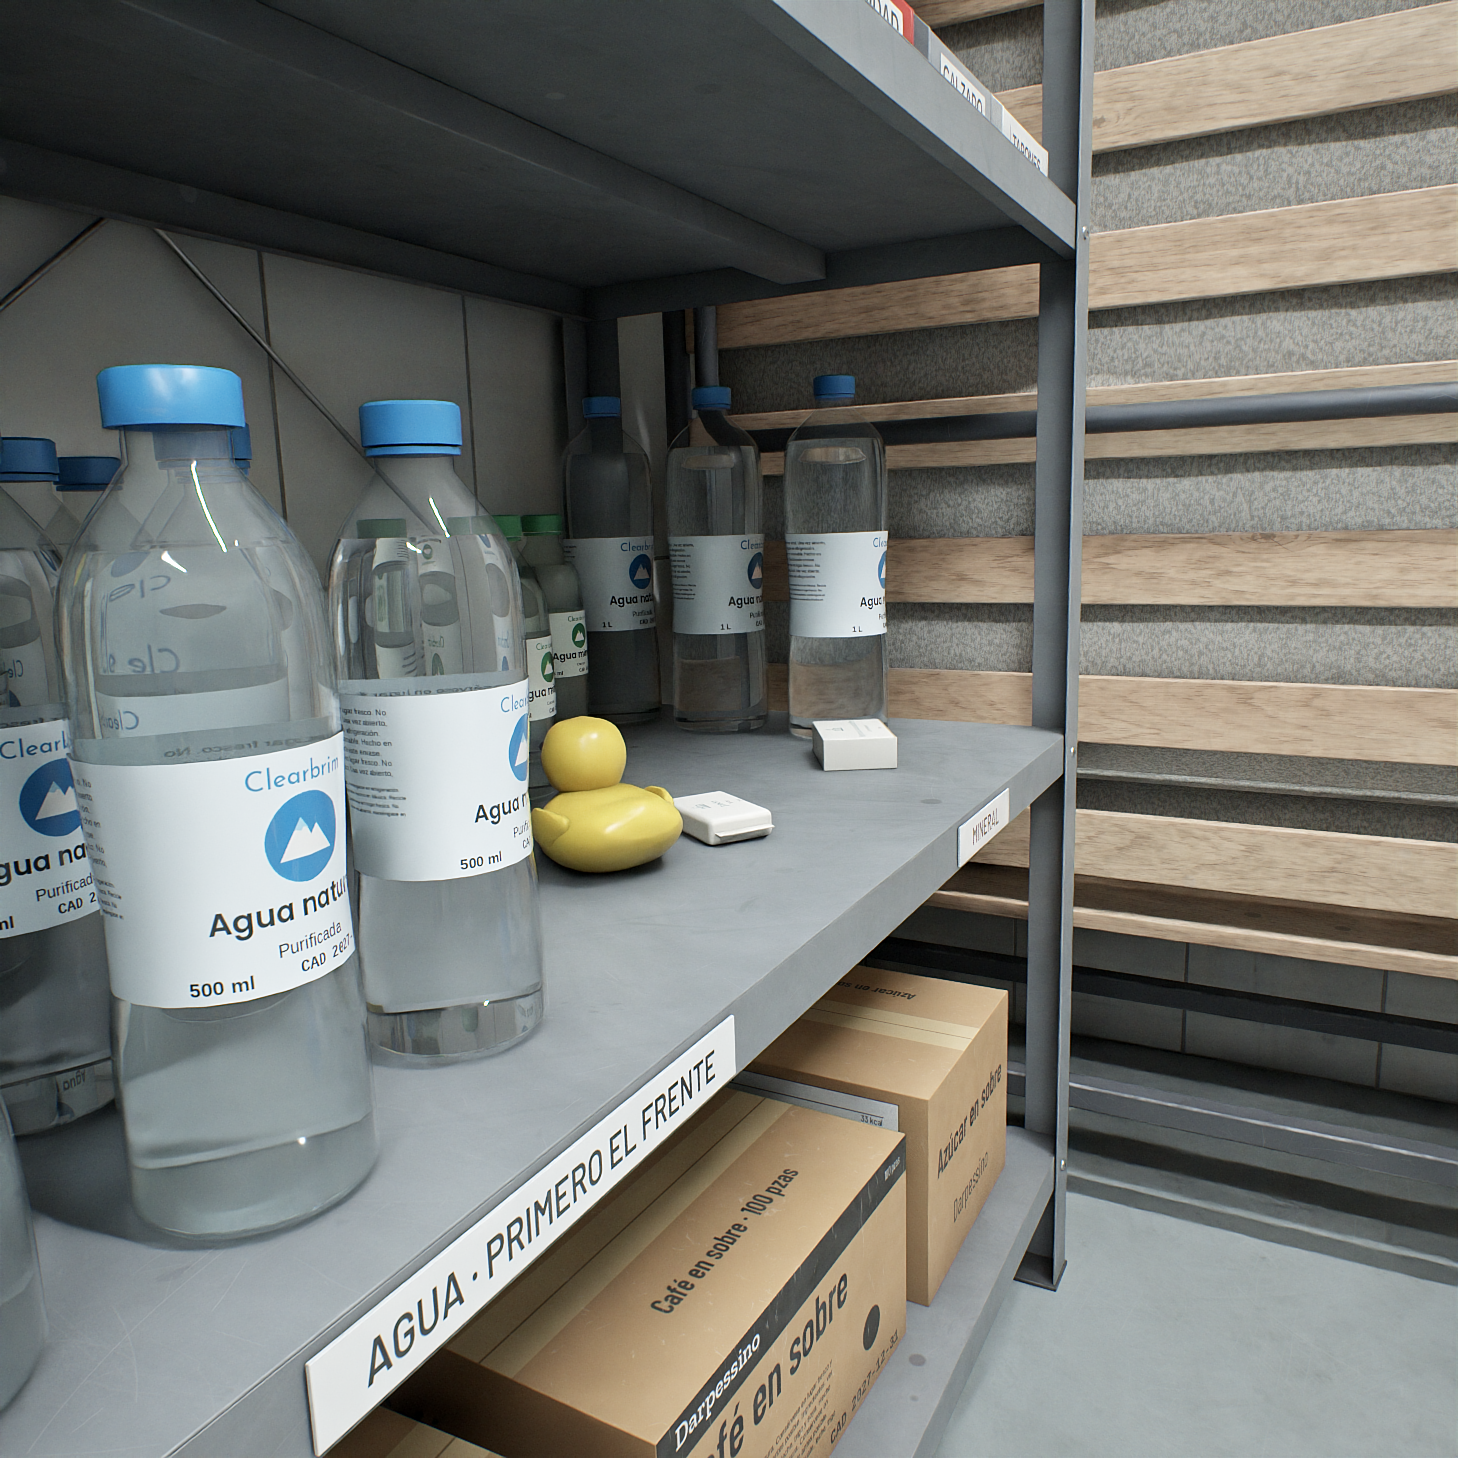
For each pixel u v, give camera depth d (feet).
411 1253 0.927
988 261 2.881
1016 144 2.410
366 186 2.333
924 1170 2.478
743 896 1.761
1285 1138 3.184
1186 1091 4.201
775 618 3.636
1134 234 2.889
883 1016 2.849
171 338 2.342
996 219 2.768
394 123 1.769
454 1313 0.961
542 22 1.587
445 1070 1.234
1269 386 2.805
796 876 1.849
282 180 2.274
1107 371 3.030
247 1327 0.847
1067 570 2.927
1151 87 2.814
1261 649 2.973
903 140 2.148
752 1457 1.863
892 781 2.469
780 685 3.583
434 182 2.320
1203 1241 3.351
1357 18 2.663
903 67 1.687
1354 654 2.878
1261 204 2.805
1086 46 2.627
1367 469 2.789
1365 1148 3.089
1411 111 2.646
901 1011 2.874
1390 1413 2.705
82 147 2.042
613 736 1.915
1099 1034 4.628
